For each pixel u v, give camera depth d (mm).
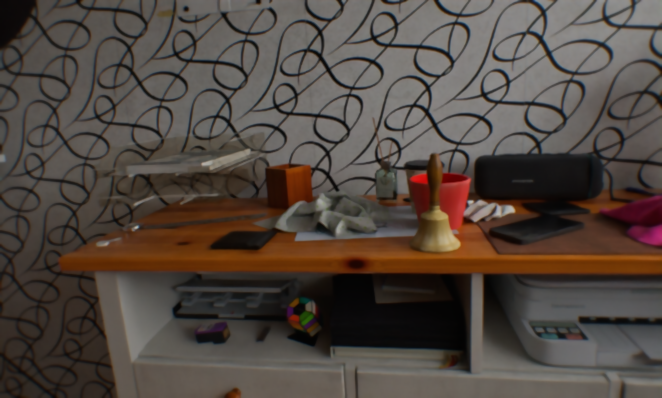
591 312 729
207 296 991
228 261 685
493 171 931
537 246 649
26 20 1135
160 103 1141
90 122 1184
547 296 735
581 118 998
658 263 589
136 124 1165
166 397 788
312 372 731
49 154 1224
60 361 1382
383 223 820
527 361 716
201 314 922
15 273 1333
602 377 669
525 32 976
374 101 1059
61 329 1354
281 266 673
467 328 711
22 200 1271
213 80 1107
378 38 1025
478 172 941
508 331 808
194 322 911
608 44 957
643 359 668
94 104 1170
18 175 1255
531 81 996
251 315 904
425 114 1048
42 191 1254
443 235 661
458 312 743
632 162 1002
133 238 821
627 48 953
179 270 702
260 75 1086
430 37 1008
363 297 819
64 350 1370
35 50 1161
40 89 1184
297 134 1105
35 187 1255
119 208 1229
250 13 1056
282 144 1117
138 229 870
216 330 812
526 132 1022
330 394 735
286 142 1114
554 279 734
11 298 1356
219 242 737
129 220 1233
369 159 1092
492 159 938
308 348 790
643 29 941
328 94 1071
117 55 1130
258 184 1150
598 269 602
